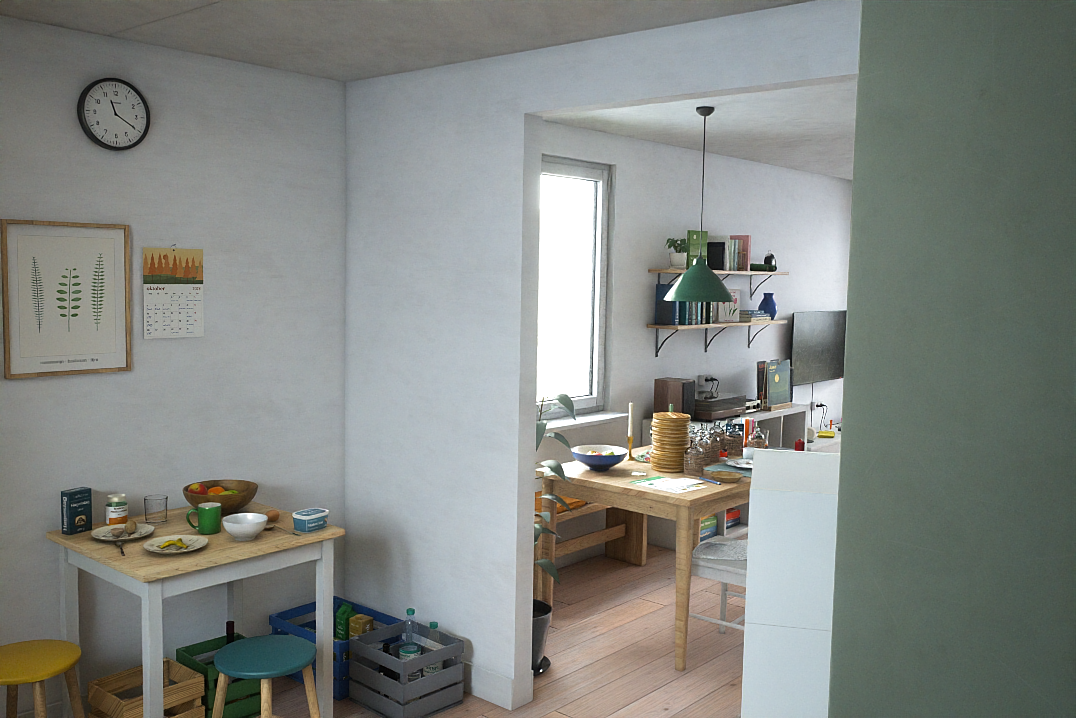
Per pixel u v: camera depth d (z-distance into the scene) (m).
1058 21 0.276
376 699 3.699
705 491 4.213
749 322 6.564
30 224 3.295
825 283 7.916
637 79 3.244
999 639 0.295
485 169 3.719
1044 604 0.287
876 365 0.316
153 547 3.194
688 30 3.107
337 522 4.370
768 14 2.924
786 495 2.478
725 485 4.340
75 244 3.415
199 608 3.884
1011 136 0.286
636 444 6.075
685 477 4.492
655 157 6.010
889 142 0.309
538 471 4.588
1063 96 0.276
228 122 3.830
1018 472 0.289
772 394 6.610
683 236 6.306
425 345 3.990
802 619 2.493
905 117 0.306
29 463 3.357
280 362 4.087
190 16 3.153
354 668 3.787
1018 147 0.285
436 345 3.947
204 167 3.767
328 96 4.173
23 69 3.254
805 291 7.659
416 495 4.073
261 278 3.990
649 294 6.066
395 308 4.100
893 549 0.315
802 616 2.493
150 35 3.430
